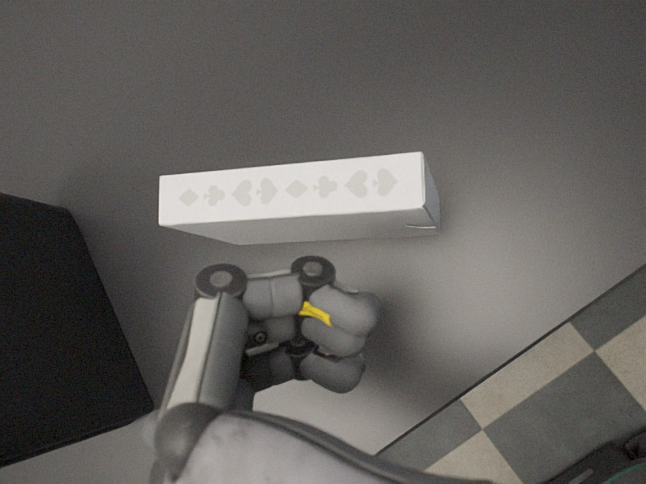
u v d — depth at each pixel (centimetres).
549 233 21.5
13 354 19.7
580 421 89.8
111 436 25.8
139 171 27.1
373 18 24.6
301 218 17.9
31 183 28.9
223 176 18.3
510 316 21.5
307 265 13.9
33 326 21.3
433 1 23.9
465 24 23.4
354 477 8.9
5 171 29.5
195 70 26.9
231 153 25.8
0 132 29.9
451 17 23.6
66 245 26.0
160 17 27.8
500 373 94.0
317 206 17.3
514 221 21.9
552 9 22.4
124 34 28.3
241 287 13.0
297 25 25.6
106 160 27.7
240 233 21.1
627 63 21.4
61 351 21.9
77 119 28.5
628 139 21.1
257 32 26.2
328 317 13.3
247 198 18.0
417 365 22.3
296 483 8.8
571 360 91.2
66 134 28.6
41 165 28.8
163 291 25.9
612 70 21.5
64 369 21.5
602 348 90.1
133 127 27.5
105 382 23.2
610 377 89.3
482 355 21.6
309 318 14.6
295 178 17.6
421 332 22.4
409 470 9.3
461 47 23.3
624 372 88.8
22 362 19.9
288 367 15.3
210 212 18.3
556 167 21.7
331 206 17.2
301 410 23.4
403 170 16.6
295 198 17.5
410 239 23.0
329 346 14.4
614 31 21.7
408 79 23.8
